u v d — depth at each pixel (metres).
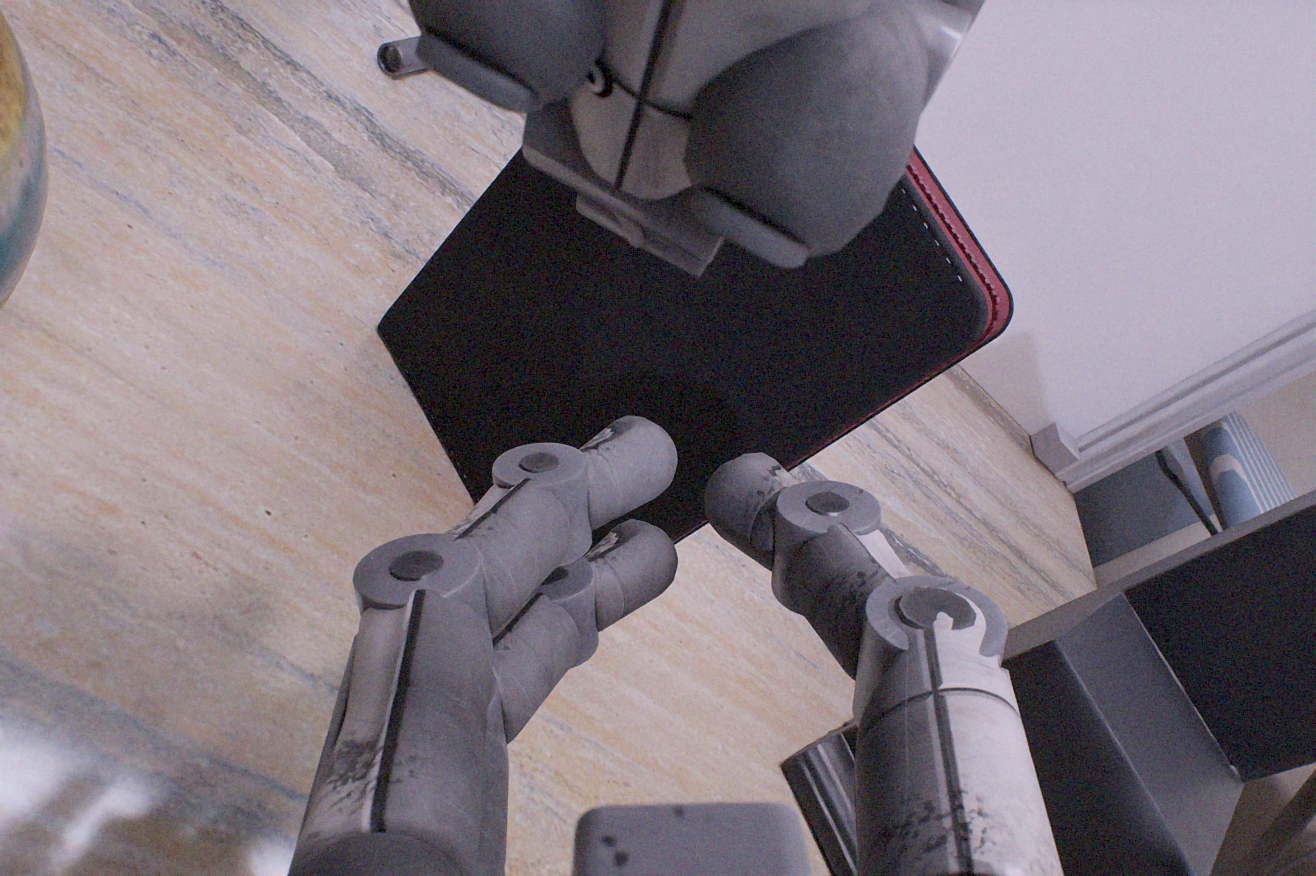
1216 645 0.355
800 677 0.393
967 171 0.646
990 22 0.578
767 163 0.060
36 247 0.254
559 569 0.163
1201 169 0.619
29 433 0.227
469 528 0.133
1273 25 0.555
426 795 0.090
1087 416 0.772
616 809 0.055
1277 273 0.660
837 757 0.351
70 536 0.222
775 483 0.165
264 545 0.255
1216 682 0.356
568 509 0.149
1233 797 0.339
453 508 0.309
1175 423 0.735
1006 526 0.649
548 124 0.077
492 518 0.136
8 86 0.179
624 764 0.303
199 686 0.224
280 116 0.348
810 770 0.349
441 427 0.317
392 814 0.087
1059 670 0.303
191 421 0.259
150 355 0.261
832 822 0.343
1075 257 0.677
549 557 0.142
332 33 0.398
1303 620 0.336
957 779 0.100
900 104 0.059
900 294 0.213
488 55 0.062
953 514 0.595
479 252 0.288
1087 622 0.331
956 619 0.125
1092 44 0.578
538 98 0.066
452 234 0.293
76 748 0.200
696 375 0.251
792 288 0.229
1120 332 0.713
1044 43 0.582
